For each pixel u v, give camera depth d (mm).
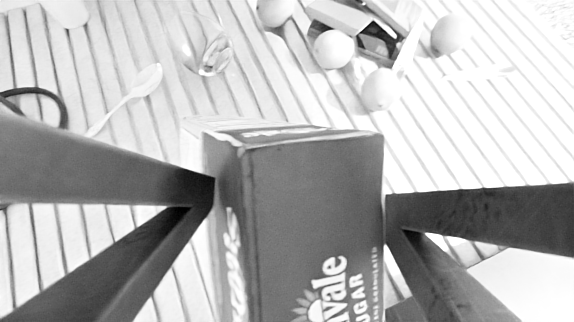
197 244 174
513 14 664
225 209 98
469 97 580
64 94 562
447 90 585
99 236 468
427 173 528
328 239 78
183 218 81
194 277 449
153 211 485
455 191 62
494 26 650
